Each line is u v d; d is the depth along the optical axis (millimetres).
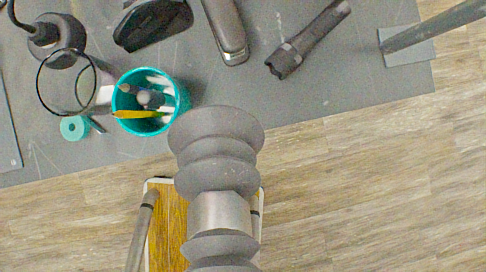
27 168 393
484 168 1372
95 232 1337
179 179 61
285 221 1357
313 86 396
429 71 399
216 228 52
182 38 386
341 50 393
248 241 51
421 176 1362
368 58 395
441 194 1374
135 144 395
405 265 1398
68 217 1327
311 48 372
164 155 1318
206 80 391
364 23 391
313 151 1336
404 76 398
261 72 393
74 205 1323
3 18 375
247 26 387
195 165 58
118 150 395
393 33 388
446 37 1313
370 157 1346
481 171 1372
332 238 1371
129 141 394
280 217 1355
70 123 374
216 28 330
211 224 53
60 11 377
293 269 1378
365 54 395
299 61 367
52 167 394
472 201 1384
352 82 397
